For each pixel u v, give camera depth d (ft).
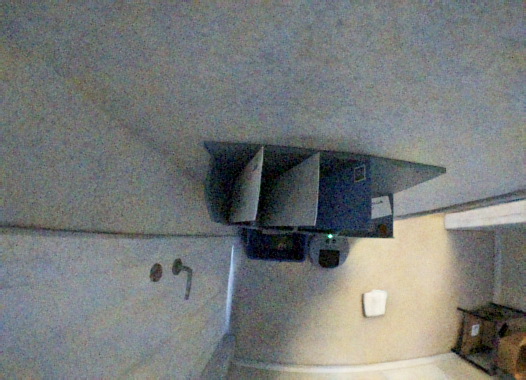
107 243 0.802
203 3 0.328
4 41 0.288
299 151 1.023
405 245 5.026
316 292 4.889
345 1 0.299
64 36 0.350
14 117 0.372
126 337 1.230
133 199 1.062
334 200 1.147
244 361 4.408
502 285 4.135
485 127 0.547
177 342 2.100
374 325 4.568
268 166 1.268
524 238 3.709
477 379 2.775
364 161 0.956
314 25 0.368
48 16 0.283
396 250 5.013
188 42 0.435
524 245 3.674
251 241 4.380
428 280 4.738
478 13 0.228
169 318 1.978
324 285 4.921
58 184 0.570
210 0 0.322
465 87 0.416
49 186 0.530
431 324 4.410
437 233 5.031
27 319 0.529
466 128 0.591
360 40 0.383
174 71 0.543
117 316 1.186
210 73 0.555
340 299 4.809
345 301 4.788
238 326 4.750
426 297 4.625
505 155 0.682
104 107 0.734
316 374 4.031
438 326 4.368
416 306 4.591
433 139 0.728
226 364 3.564
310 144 0.984
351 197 1.010
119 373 1.092
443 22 0.275
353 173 1.022
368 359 4.331
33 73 0.398
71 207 0.637
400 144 0.834
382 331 4.506
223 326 4.559
